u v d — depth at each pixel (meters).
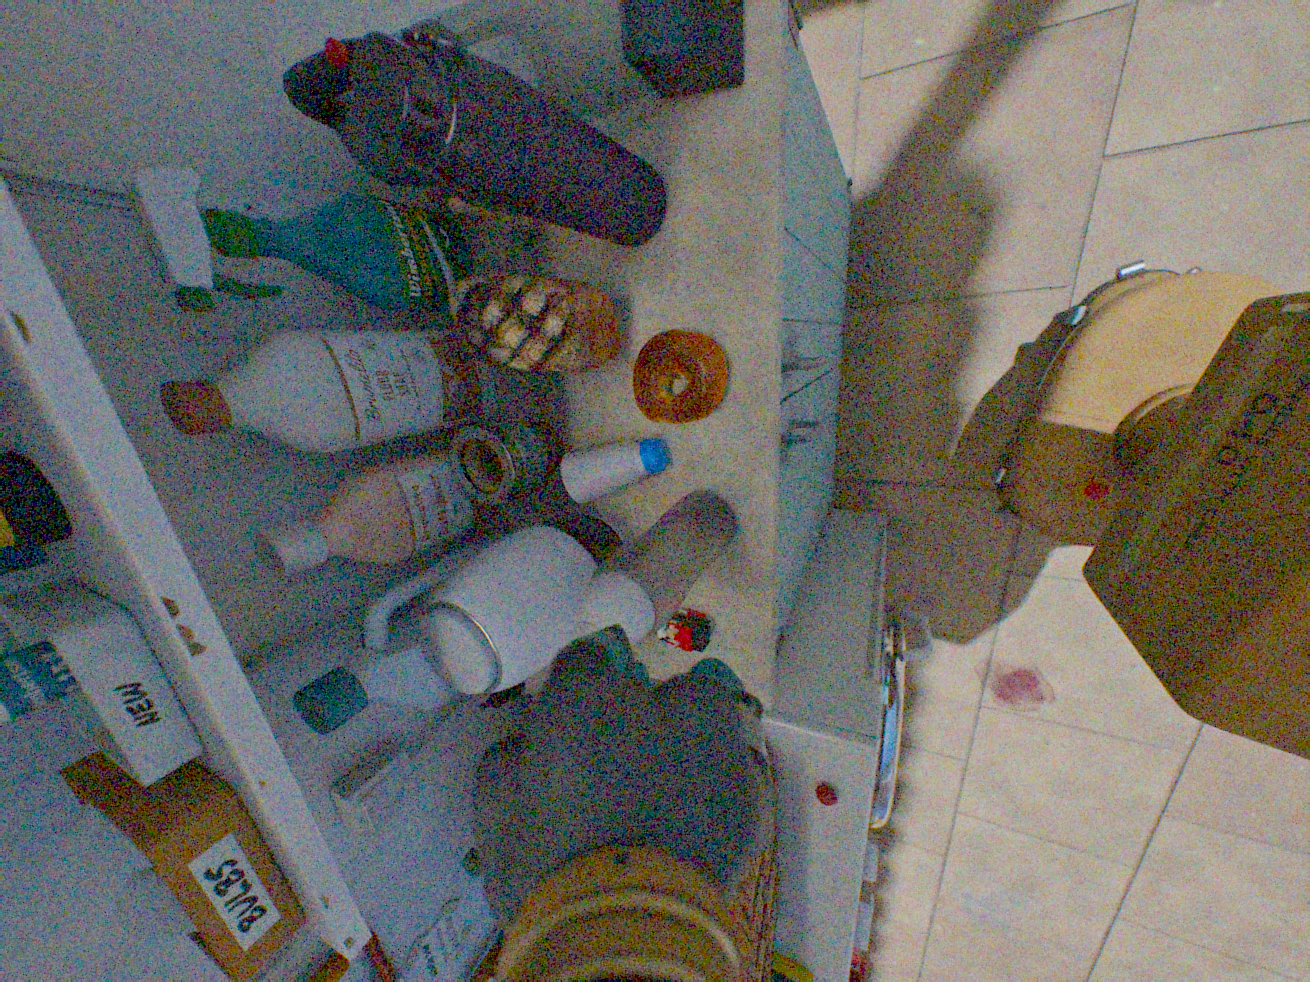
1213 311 0.703
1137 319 0.741
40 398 0.204
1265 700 0.368
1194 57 0.786
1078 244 0.927
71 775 0.324
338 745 0.561
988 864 1.516
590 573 0.482
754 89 0.364
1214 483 0.442
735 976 0.100
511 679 0.416
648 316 0.465
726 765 0.143
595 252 0.465
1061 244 0.934
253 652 0.474
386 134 0.227
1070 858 1.388
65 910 0.375
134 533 0.227
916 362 1.111
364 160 0.439
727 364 0.449
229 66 0.417
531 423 0.538
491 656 0.397
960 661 1.321
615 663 0.179
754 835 0.139
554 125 0.280
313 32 0.471
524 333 0.415
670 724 0.149
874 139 1.000
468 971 0.799
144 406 0.389
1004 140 0.917
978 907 1.594
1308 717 0.361
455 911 0.759
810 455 0.789
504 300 0.416
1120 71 0.827
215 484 0.435
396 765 0.590
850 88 0.987
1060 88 0.862
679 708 0.152
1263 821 1.139
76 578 0.292
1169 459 0.516
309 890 0.322
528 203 0.299
